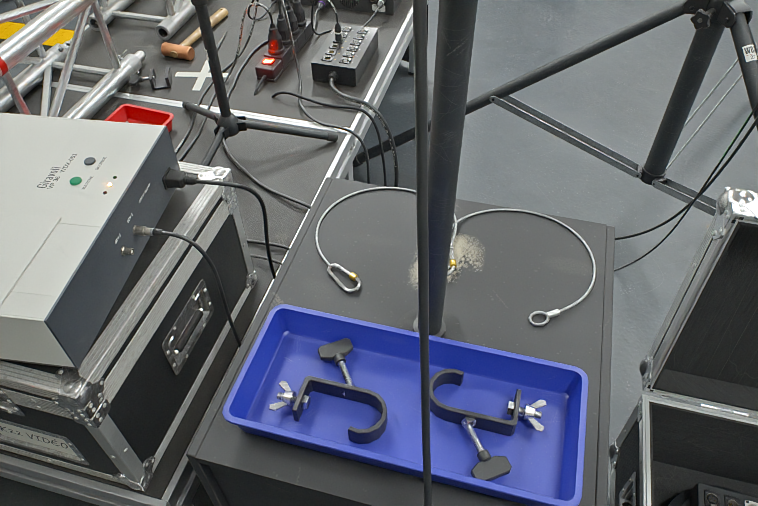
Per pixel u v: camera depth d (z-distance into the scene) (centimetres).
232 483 86.1
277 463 78.3
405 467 72.7
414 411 82.6
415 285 97.6
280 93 170.2
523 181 207.8
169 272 92.8
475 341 90.4
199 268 102.2
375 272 99.5
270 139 159.3
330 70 173.2
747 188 204.2
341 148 156.6
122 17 200.1
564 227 105.9
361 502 74.9
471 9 55.4
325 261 100.7
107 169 87.9
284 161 153.3
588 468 77.4
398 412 82.5
